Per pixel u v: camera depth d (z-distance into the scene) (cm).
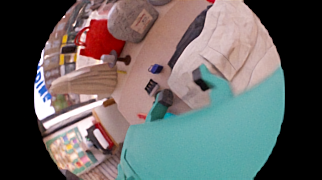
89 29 19.3
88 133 52.7
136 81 44.2
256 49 5.6
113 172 69.4
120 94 59.4
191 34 18.3
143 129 6.8
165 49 32.2
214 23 10.6
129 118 56.6
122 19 19.5
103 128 56.2
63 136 41.1
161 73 36.1
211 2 11.3
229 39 9.3
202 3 14.6
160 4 24.4
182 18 23.6
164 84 36.8
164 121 5.0
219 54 10.9
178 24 25.7
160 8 27.5
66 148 32.6
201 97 19.3
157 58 35.1
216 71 12.5
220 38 10.7
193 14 20.4
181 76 20.9
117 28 22.2
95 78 41.0
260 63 6.0
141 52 38.1
